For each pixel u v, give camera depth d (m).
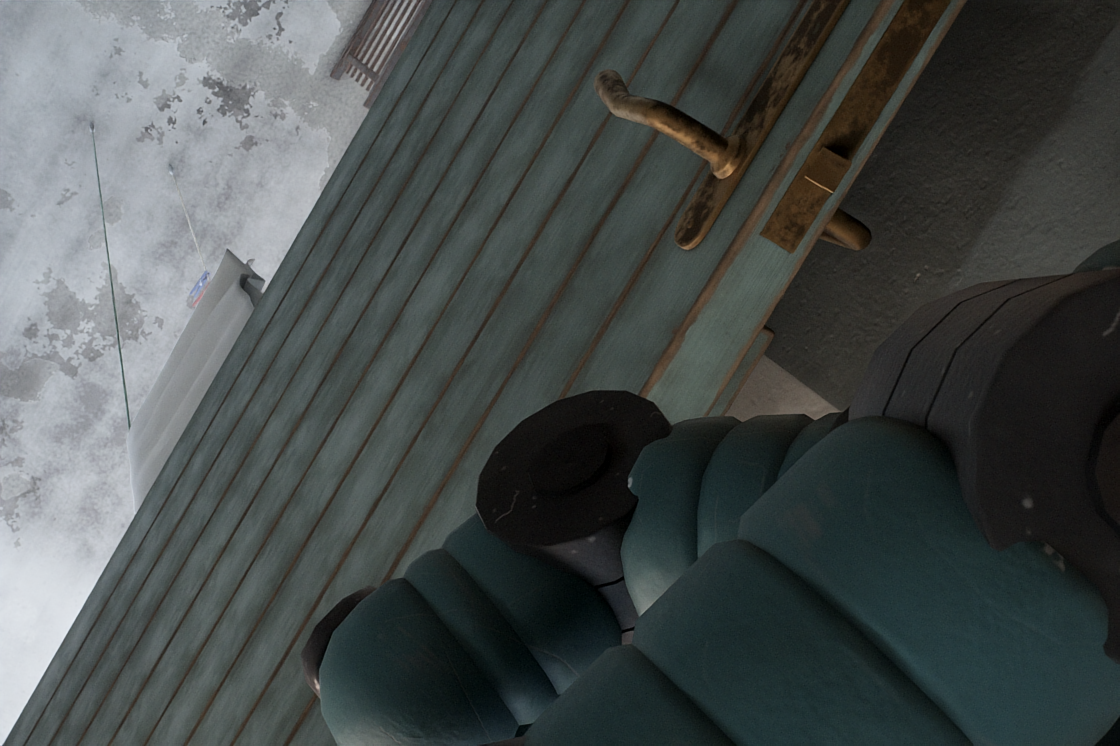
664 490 0.108
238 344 1.857
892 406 0.079
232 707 1.318
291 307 1.732
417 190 1.537
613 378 1.003
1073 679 0.070
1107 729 0.074
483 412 1.154
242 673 1.335
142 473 2.351
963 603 0.069
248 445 1.630
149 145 5.590
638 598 0.109
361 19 5.651
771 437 0.107
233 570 1.483
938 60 1.184
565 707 0.075
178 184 5.654
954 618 0.069
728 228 0.964
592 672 0.076
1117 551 0.070
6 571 5.898
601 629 0.112
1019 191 1.030
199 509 1.677
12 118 5.450
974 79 1.132
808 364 1.146
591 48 1.308
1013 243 1.011
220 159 5.666
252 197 5.733
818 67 0.960
